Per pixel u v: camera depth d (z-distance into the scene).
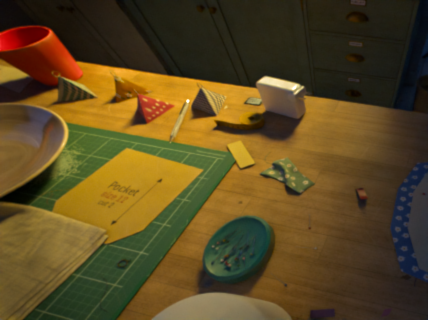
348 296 0.326
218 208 0.397
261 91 0.476
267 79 0.465
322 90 1.686
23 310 0.310
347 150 0.465
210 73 1.782
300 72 1.602
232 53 1.580
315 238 0.370
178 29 1.524
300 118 0.513
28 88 0.565
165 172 0.431
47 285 0.326
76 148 0.462
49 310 0.313
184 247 0.362
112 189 0.411
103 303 0.317
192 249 0.360
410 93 1.990
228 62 1.650
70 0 1.535
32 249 0.352
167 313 0.190
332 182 0.426
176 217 0.385
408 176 0.430
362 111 0.526
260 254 0.330
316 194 0.412
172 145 0.467
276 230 0.377
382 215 0.391
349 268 0.346
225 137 0.483
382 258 0.354
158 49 1.686
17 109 0.468
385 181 0.427
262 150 0.465
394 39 1.287
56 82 0.561
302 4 1.233
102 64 1.972
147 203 0.397
